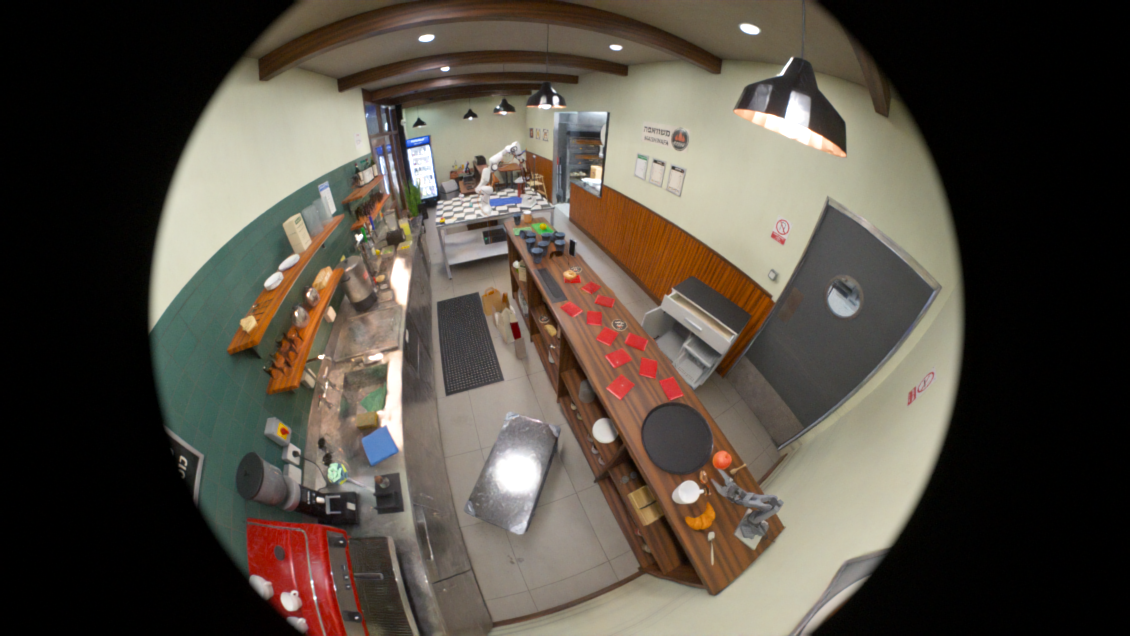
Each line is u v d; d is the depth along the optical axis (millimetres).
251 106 407
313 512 569
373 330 1605
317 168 1314
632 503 1203
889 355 749
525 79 3089
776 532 584
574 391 1806
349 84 1388
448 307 3164
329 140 1437
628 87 2447
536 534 1420
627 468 1385
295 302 1076
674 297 2175
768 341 1853
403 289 1997
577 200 4741
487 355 2627
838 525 315
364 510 770
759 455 1746
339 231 1774
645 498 1228
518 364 2573
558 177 6016
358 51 915
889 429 417
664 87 1978
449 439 1938
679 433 1008
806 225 1264
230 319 525
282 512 473
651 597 720
